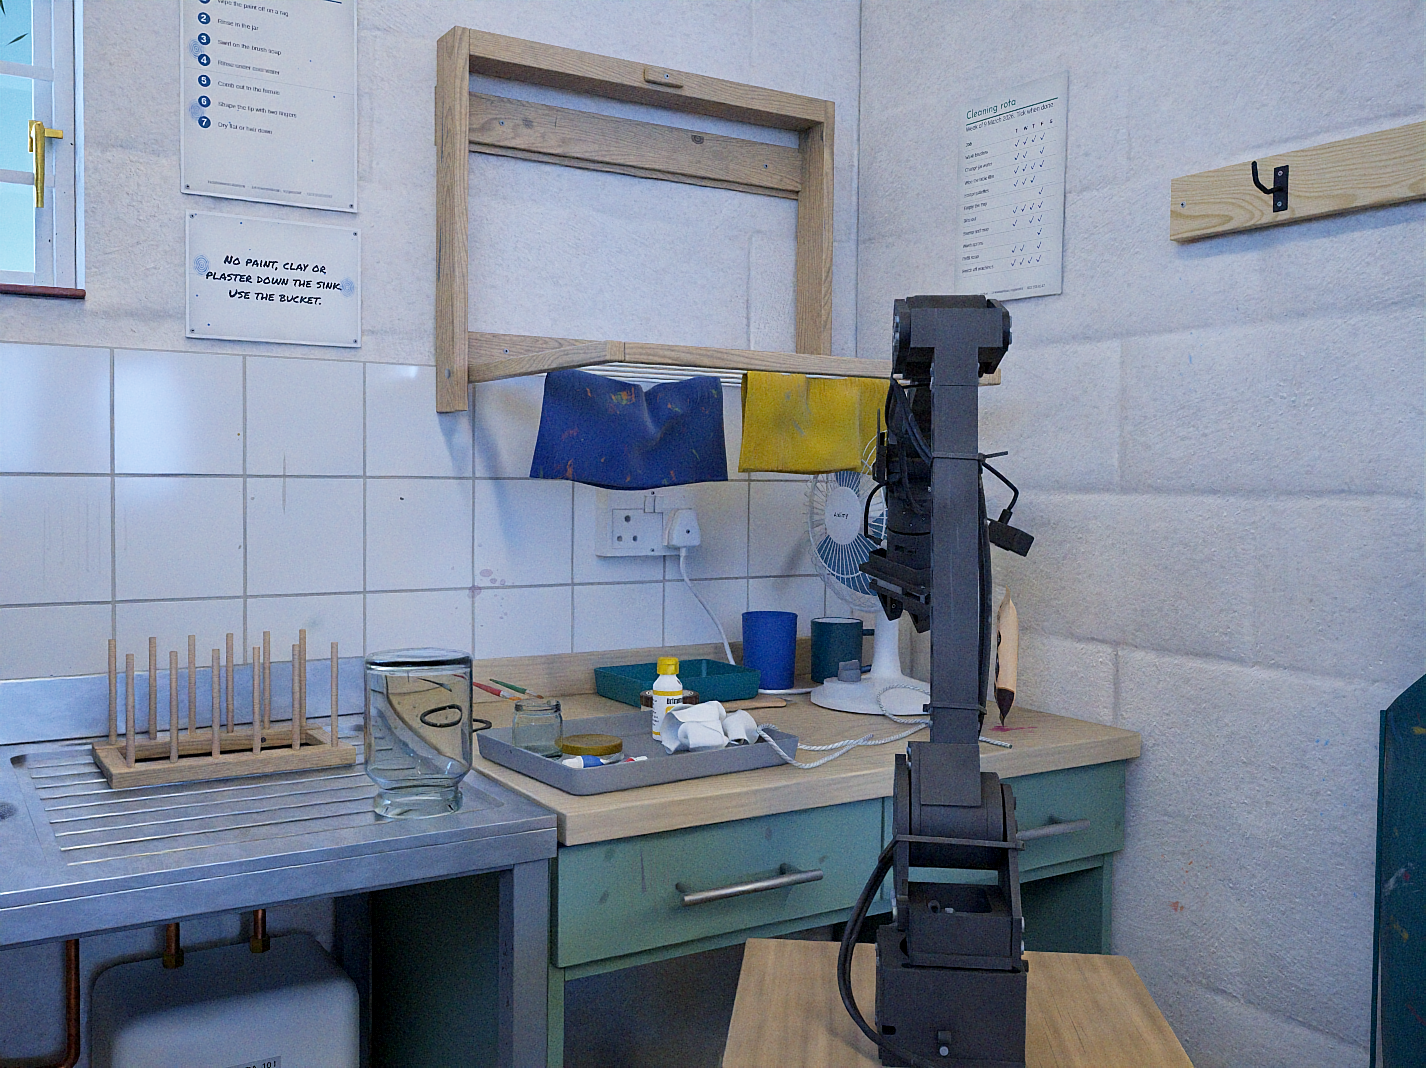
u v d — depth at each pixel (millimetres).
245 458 1629
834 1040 910
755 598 2041
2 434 1484
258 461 1635
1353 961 1405
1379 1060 1384
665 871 1291
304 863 1081
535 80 1794
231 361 1613
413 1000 1585
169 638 1587
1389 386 1364
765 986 1005
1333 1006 1424
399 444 1730
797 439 1670
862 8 2113
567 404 1650
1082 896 1688
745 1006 967
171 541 1584
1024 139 1795
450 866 1149
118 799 1268
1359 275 1389
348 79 1678
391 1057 1660
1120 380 1671
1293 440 1459
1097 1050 898
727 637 2017
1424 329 1334
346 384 1690
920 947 875
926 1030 869
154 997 1438
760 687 1917
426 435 1749
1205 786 1560
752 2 2014
